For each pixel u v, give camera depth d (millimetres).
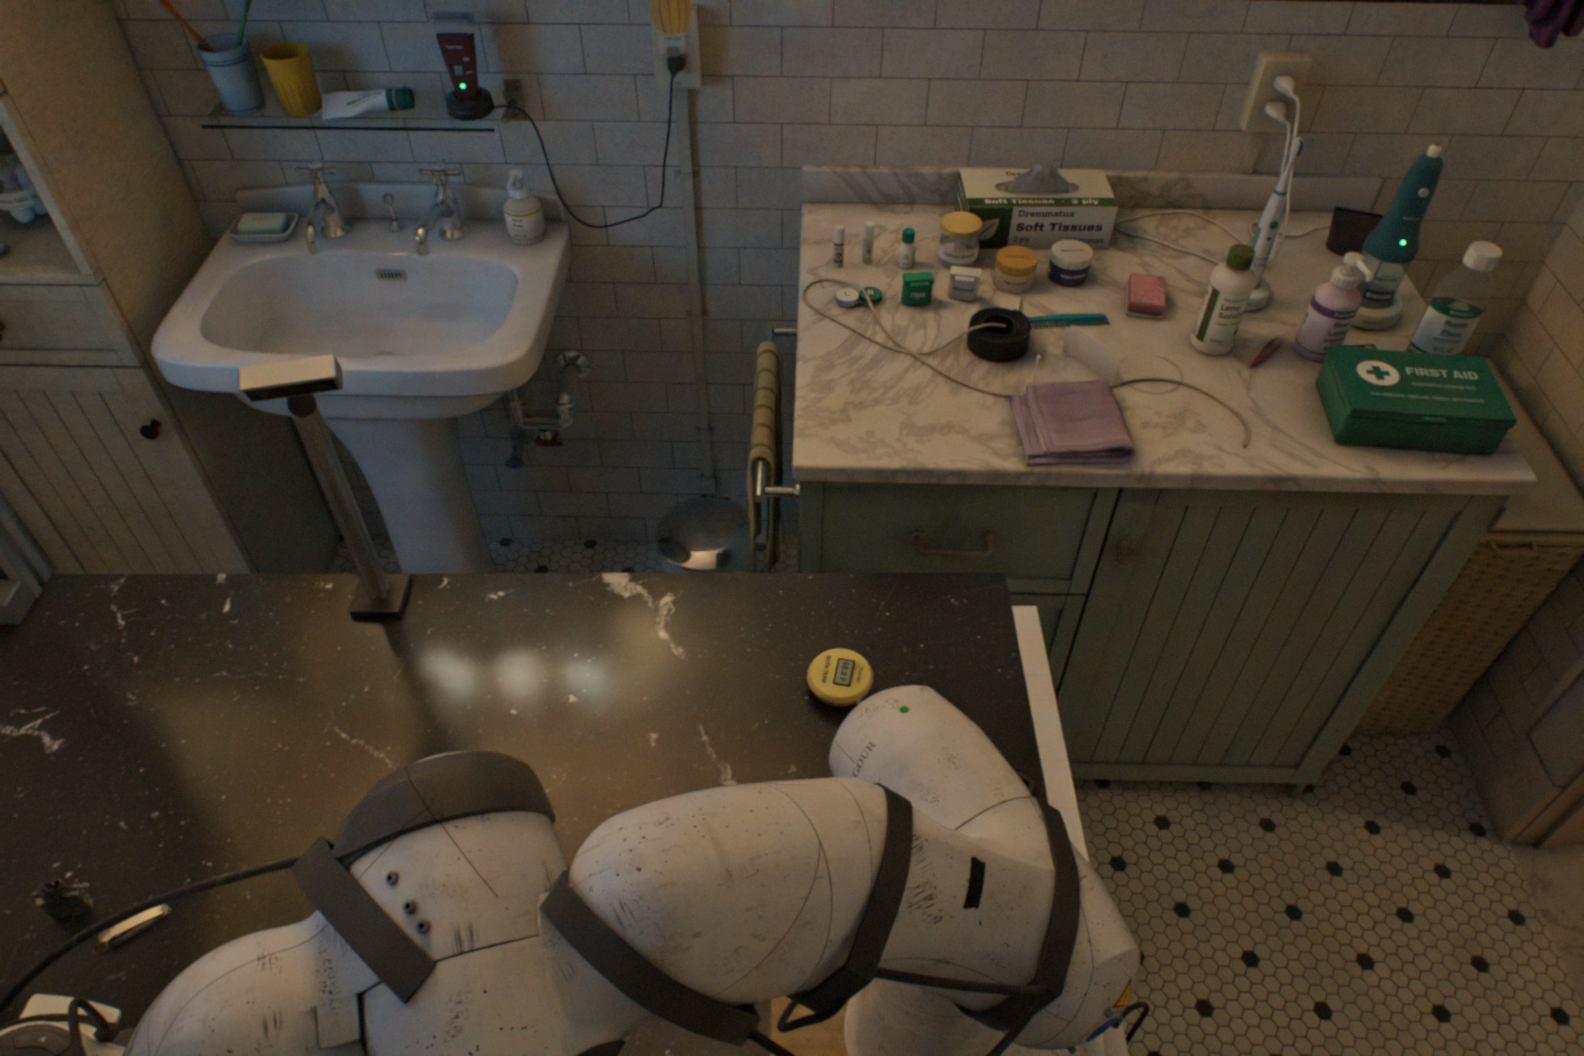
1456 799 2022
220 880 561
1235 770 1921
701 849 513
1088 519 1478
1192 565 1544
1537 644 1886
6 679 1233
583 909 504
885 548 1535
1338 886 1905
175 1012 505
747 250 1915
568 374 2057
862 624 1291
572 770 1155
